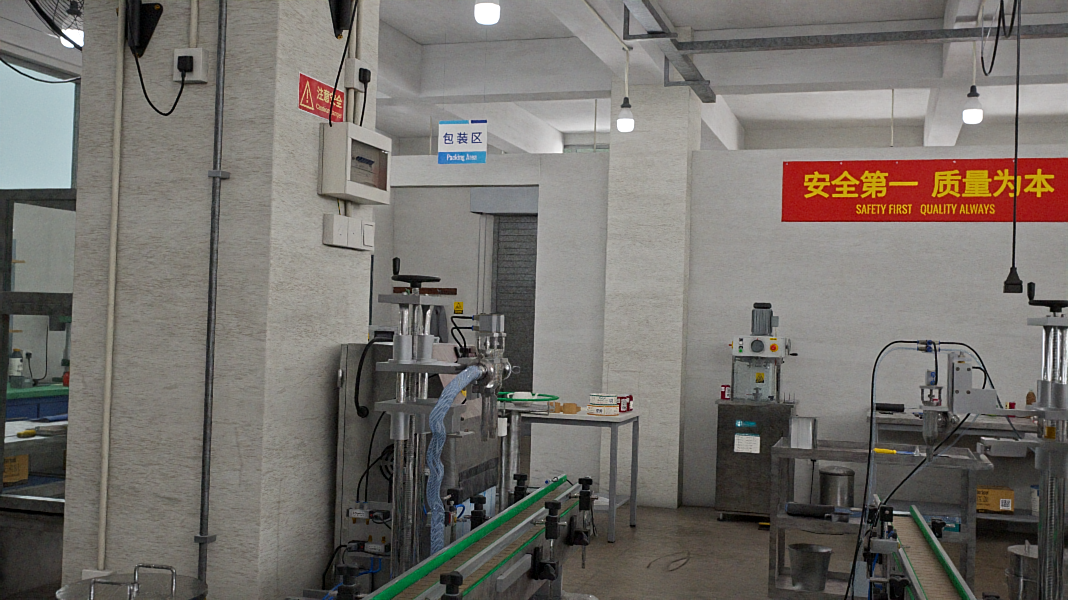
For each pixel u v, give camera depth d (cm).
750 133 1245.0
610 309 838.4
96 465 301.3
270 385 288.1
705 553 660.7
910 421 719.5
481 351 267.2
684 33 826.8
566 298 871.1
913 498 788.2
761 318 796.8
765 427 763.8
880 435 796.2
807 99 1074.1
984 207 778.7
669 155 827.7
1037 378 765.6
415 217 1368.0
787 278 819.3
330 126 308.3
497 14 470.4
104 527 298.3
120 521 298.5
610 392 836.6
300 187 300.3
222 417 289.7
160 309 296.4
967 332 780.3
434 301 284.2
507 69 883.0
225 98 292.0
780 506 543.2
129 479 298.0
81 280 304.5
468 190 1347.5
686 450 838.8
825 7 767.8
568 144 1314.3
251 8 290.4
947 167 786.9
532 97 893.7
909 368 791.4
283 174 291.7
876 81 798.8
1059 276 763.1
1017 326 770.4
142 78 291.0
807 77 811.1
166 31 298.3
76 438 303.6
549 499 358.5
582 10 642.3
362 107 334.5
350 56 323.8
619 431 833.7
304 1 300.0
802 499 811.7
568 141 1310.2
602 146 1305.6
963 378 290.1
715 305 835.1
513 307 1318.3
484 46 889.6
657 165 830.3
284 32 290.5
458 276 1348.4
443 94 899.4
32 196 431.2
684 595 555.5
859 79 799.8
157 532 294.8
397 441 276.2
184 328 294.0
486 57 888.8
